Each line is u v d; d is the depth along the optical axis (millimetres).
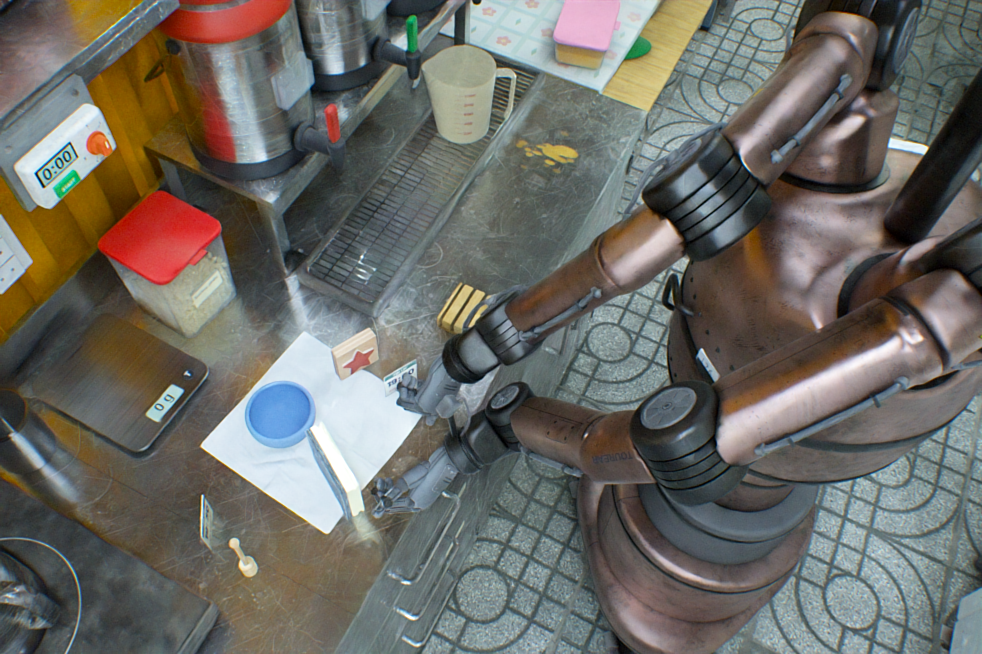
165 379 1256
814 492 1442
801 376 753
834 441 1012
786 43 928
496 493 1921
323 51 1299
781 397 756
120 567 1044
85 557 1050
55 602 1018
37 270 1243
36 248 1224
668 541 1531
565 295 879
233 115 1147
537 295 910
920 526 2091
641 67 2713
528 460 2150
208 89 1110
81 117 829
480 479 1629
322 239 1439
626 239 808
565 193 1518
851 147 952
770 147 787
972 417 2269
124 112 1277
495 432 1066
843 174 971
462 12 1623
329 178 1517
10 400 1163
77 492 1171
